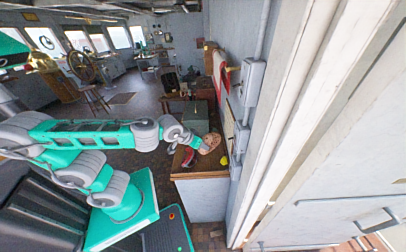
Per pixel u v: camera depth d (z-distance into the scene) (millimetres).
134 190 613
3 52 317
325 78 205
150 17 6339
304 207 490
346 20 160
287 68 207
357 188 401
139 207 617
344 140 259
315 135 585
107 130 341
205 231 1309
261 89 301
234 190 735
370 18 170
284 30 206
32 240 381
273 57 243
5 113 368
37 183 430
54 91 3657
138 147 360
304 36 180
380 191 421
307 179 357
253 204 524
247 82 308
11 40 349
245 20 401
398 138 261
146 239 1086
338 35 169
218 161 858
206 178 788
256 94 325
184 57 3123
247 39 393
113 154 2206
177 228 1136
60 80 3558
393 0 160
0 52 312
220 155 897
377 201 444
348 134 249
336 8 163
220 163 845
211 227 1333
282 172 403
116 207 529
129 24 6479
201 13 2629
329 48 178
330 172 335
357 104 229
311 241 929
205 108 1087
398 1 165
